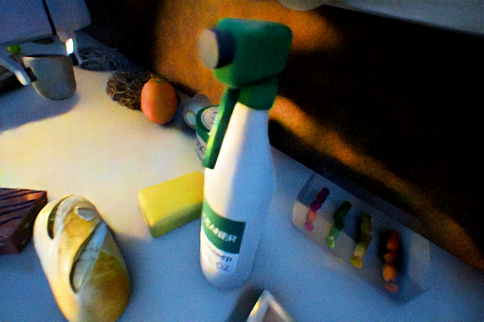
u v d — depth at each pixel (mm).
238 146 162
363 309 247
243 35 107
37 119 409
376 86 327
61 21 344
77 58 373
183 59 583
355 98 350
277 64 148
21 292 203
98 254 193
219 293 233
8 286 204
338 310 241
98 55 688
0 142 346
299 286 254
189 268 247
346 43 334
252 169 164
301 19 364
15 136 363
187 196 293
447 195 314
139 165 362
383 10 140
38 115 419
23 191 252
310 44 368
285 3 159
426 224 343
